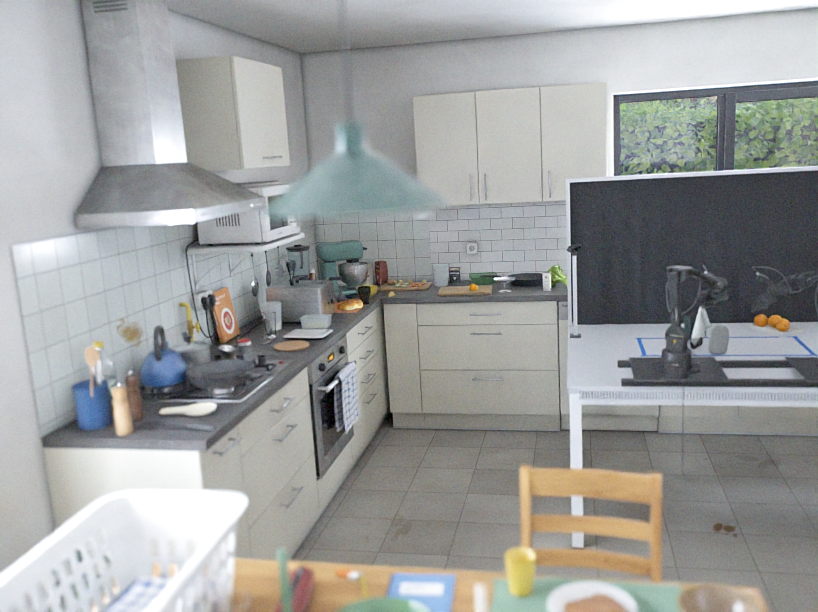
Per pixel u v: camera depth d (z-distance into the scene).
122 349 3.226
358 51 5.332
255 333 4.194
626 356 3.827
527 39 5.100
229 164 3.596
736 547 3.510
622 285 4.449
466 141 4.964
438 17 4.262
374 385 4.922
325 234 5.635
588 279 4.485
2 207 2.577
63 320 2.860
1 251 2.569
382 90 5.353
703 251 4.335
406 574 2.010
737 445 4.653
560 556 2.272
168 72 3.161
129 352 3.276
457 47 5.197
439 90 5.277
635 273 4.429
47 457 2.752
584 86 4.757
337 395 3.993
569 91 4.780
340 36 4.736
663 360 3.433
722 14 4.765
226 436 2.840
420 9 3.991
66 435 2.747
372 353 4.886
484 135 4.934
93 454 2.712
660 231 4.352
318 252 5.117
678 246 4.353
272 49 4.912
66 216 2.898
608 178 4.330
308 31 4.481
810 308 4.282
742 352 3.781
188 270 3.724
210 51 4.071
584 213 4.417
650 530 2.187
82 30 3.013
